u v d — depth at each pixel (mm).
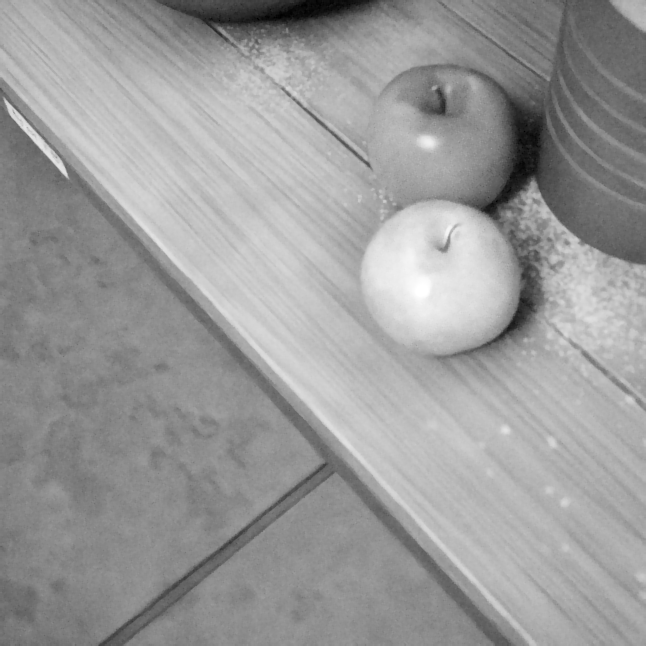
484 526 426
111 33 590
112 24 594
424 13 600
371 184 528
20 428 603
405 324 425
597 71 420
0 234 682
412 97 467
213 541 565
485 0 606
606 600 409
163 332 640
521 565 417
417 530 433
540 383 463
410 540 451
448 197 470
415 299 418
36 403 612
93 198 563
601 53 414
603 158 452
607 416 454
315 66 575
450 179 461
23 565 557
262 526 574
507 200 522
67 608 544
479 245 420
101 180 529
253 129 549
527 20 597
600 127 440
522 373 466
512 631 409
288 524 571
